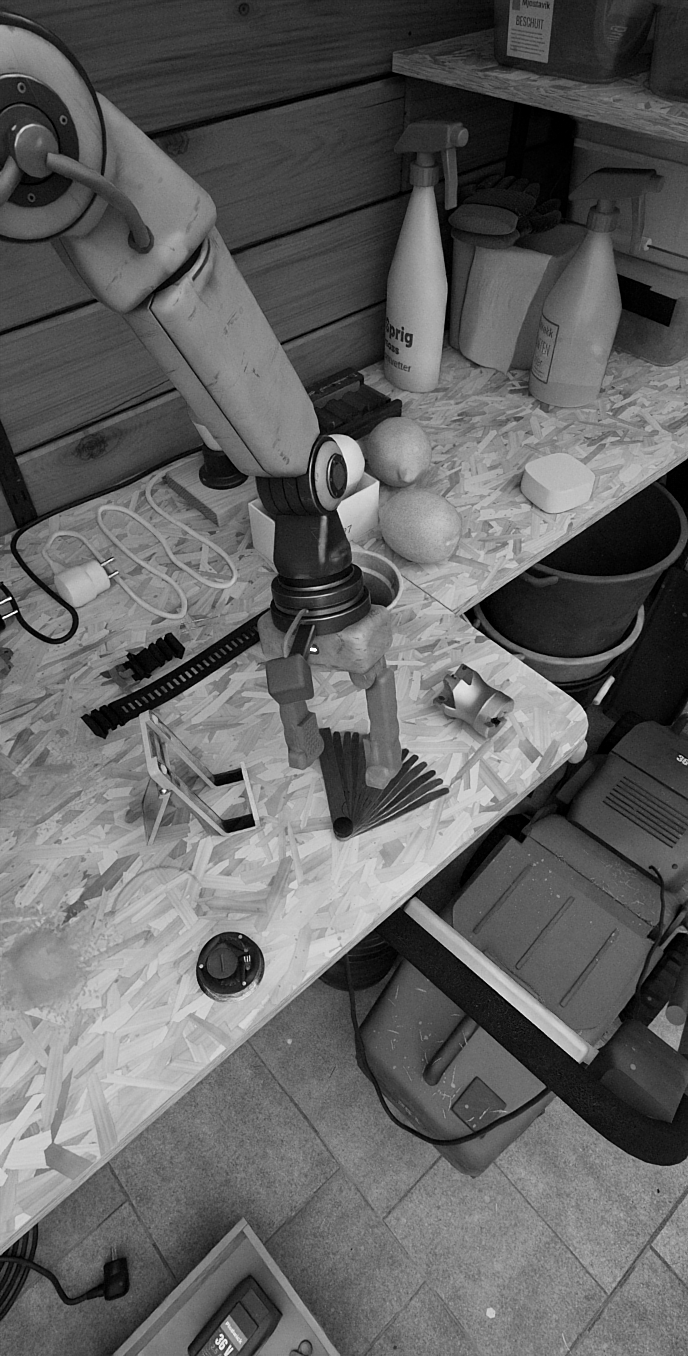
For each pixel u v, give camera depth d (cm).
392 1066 111.2
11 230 27.9
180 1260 121.6
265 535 82.1
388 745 55.3
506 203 97.7
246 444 41.7
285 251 92.7
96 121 27.4
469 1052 110.8
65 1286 119.9
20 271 74.4
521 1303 117.1
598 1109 57.5
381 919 58.7
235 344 37.5
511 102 102.3
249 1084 137.8
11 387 80.4
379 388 107.6
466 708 66.3
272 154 84.5
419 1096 108.8
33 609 80.4
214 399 38.7
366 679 52.8
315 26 79.5
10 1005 54.3
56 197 27.8
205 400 39.0
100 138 27.9
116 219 30.6
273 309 96.5
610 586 137.7
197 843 62.2
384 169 95.3
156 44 70.8
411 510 78.6
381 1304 117.5
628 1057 62.9
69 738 69.4
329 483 46.5
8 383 80.0
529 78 76.7
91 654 76.0
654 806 139.7
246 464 43.6
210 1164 130.0
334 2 79.3
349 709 70.7
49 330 79.6
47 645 77.0
